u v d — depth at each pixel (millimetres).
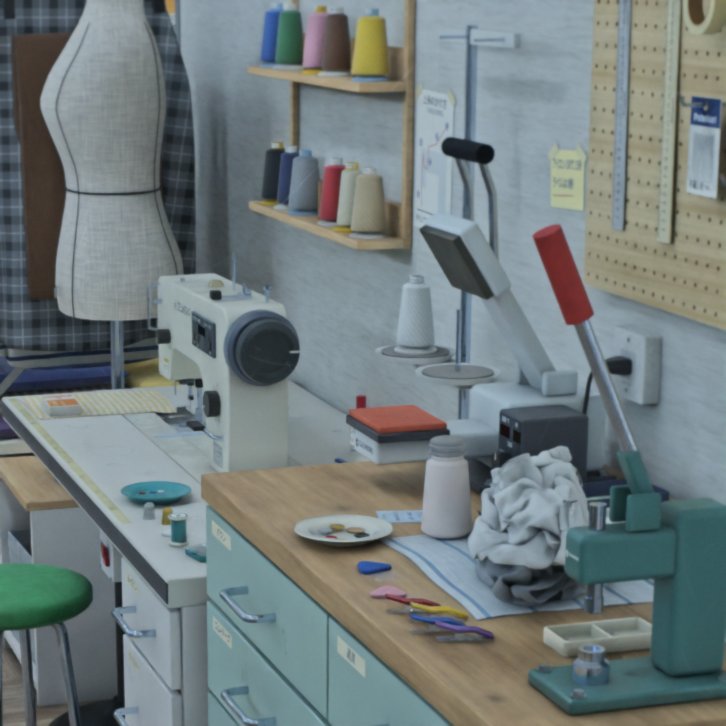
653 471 2530
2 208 4122
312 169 3538
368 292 3462
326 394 3721
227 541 2516
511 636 1967
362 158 3435
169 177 4182
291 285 3866
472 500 2458
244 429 3117
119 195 3770
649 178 2439
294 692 2305
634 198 2480
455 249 2430
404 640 1958
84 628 4320
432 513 2283
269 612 2368
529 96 2784
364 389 3522
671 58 2354
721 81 2261
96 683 4359
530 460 2151
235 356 3046
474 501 2454
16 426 3626
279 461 3146
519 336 2501
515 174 2849
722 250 2290
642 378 2489
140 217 3781
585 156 2632
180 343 3339
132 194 3774
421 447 2493
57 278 3888
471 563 2201
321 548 2265
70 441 3406
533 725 1739
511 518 2029
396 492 2498
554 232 1672
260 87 3948
